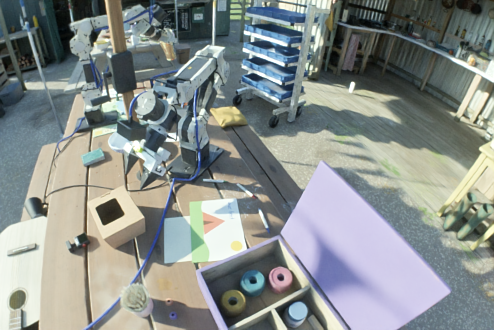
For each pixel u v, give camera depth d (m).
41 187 1.129
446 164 2.335
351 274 0.425
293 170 2.053
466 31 3.027
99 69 2.314
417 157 2.372
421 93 4.028
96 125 1.036
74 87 2.097
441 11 3.315
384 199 1.868
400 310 0.339
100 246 0.618
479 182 1.971
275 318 0.460
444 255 1.472
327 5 2.971
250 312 0.525
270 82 2.702
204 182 0.835
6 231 0.809
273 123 2.483
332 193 0.454
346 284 0.435
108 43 2.043
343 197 0.434
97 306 0.496
